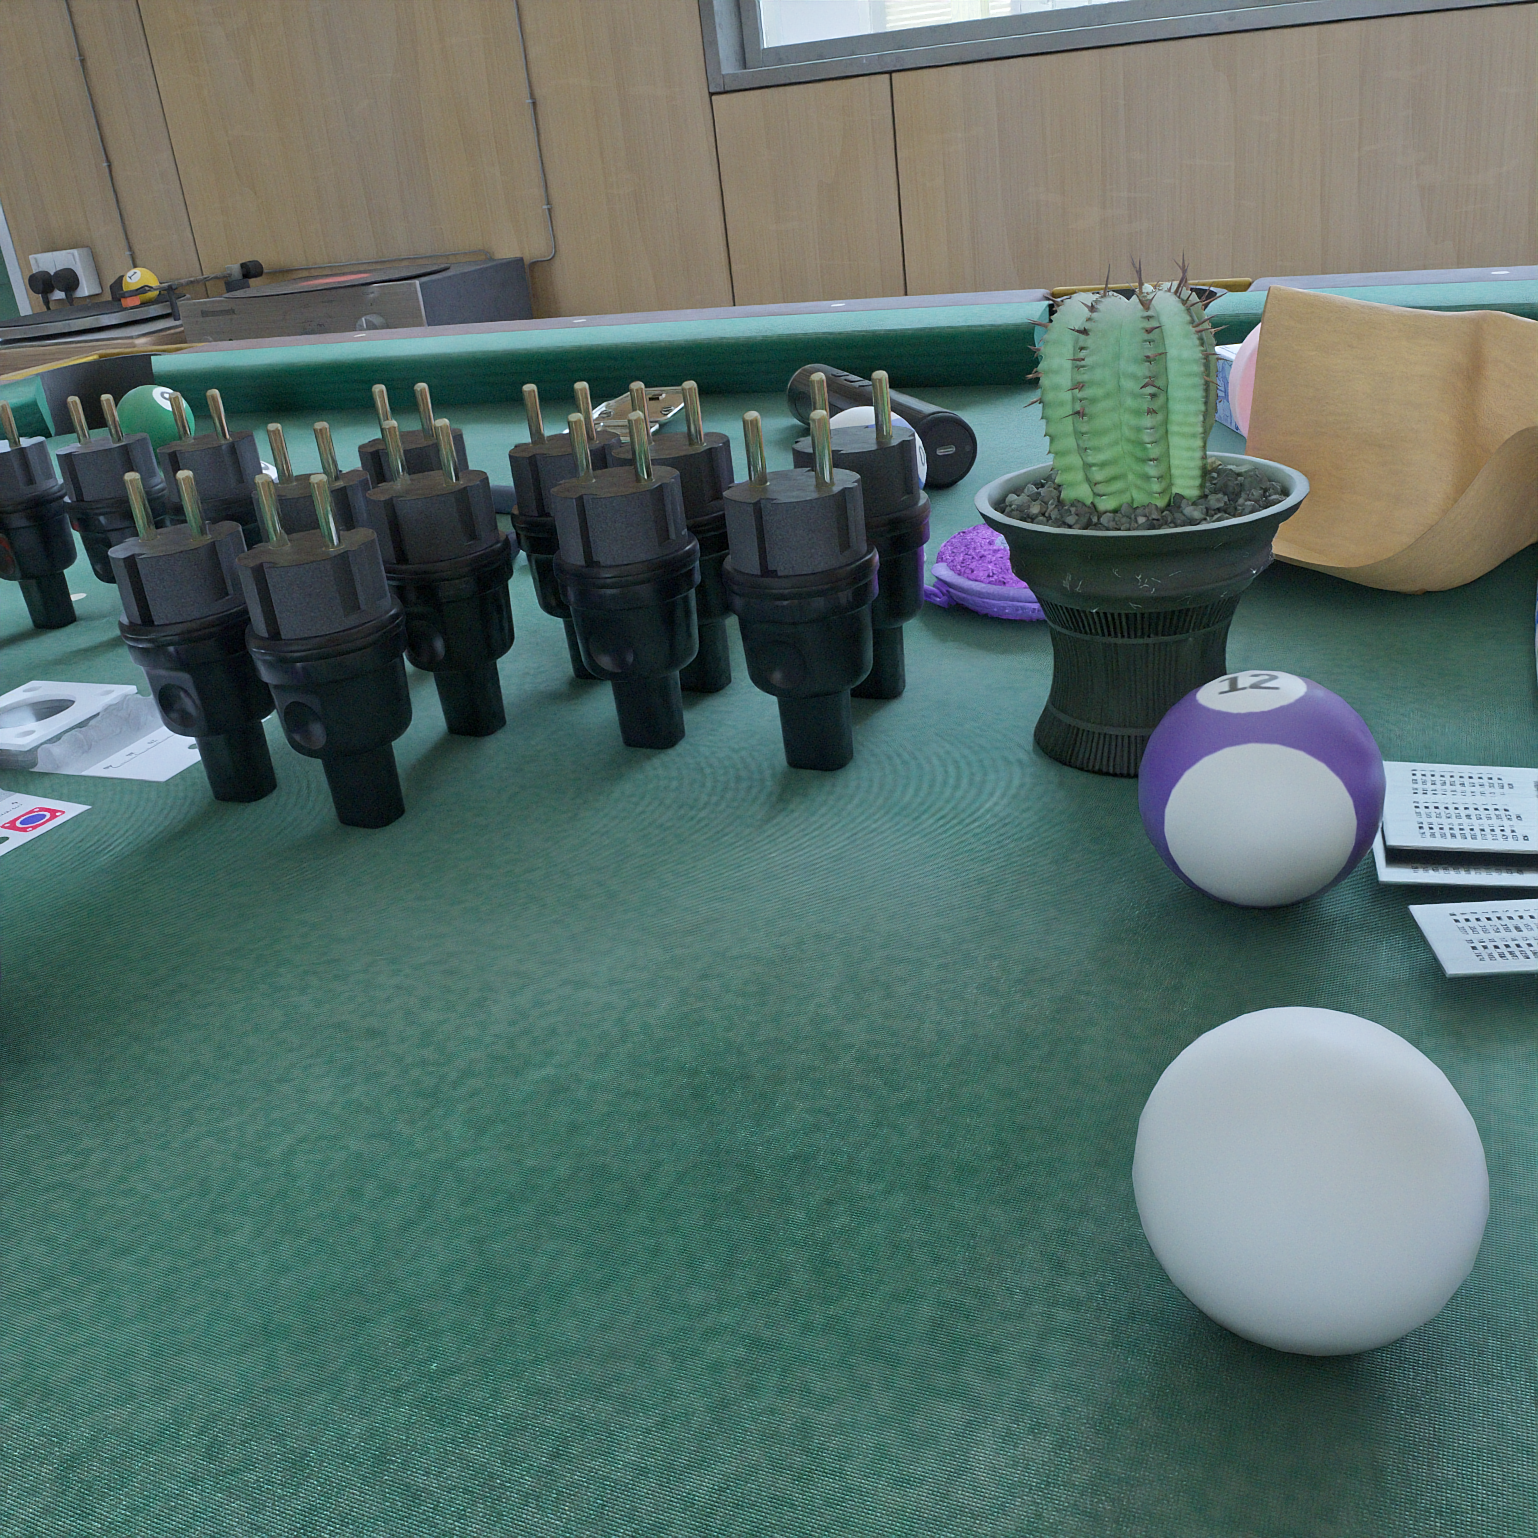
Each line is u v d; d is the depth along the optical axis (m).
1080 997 0.289
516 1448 0.204
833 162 1.865
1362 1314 0.182
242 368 1.080
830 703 0.391
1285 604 0.481
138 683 0.539
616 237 2.029
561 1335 0.222
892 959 0.310
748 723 0.438
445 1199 0.254
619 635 0.405
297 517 0.433
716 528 0.432
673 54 1.887
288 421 1.063
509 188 2.062
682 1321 0.222
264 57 2.128
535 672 0.500
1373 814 0.289
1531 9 1.500
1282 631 0.459
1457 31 1.535
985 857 0.346
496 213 2.087
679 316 1.000
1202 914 0.312
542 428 0.461
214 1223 0.255
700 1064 0.283
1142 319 0.337
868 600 0.376
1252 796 0.284
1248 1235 0.183
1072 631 0.371
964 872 0.340
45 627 0.621
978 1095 0.265
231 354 1.122
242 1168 0.268
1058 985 0.294
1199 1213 0.188
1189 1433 0.193
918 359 0.880
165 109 2.236
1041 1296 0.219
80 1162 0.275
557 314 2.118
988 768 0.391
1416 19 1.546
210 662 0.397
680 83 1.900
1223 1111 0.189
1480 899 0.305
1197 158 1.693
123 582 0.390
